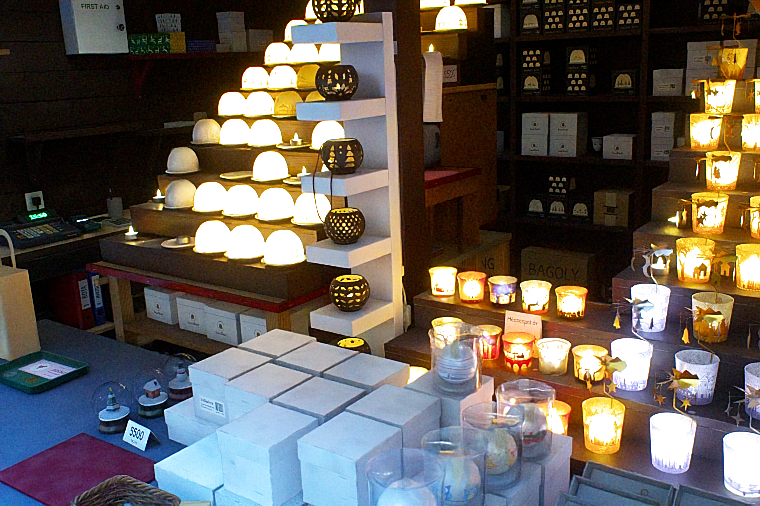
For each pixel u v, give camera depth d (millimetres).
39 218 3344
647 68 3111
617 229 3327
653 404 1316
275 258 1843
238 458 1145
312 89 2437
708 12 2985
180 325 2231
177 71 4154
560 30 3304
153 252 2122
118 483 1249
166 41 3851
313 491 1122
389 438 1113
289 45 2735
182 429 1446
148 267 2154
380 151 1623
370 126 1624
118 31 3710
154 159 4035
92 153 3796
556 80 3601
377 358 1409
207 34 4290
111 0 3660
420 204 1909
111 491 1295
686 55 3231
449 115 2328
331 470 1085
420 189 1901
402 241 1876
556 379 1434
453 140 2364
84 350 1978
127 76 3906
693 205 1582
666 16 3231
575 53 3289
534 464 1146
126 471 1358
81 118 3726
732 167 1632
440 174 2114
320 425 1199
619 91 3208
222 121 2520
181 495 1241
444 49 2360
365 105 1532
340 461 1069
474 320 1643
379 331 1741
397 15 1740
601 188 3588
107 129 3668
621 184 3526
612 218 3345
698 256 1476
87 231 3450
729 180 1641
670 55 3269
